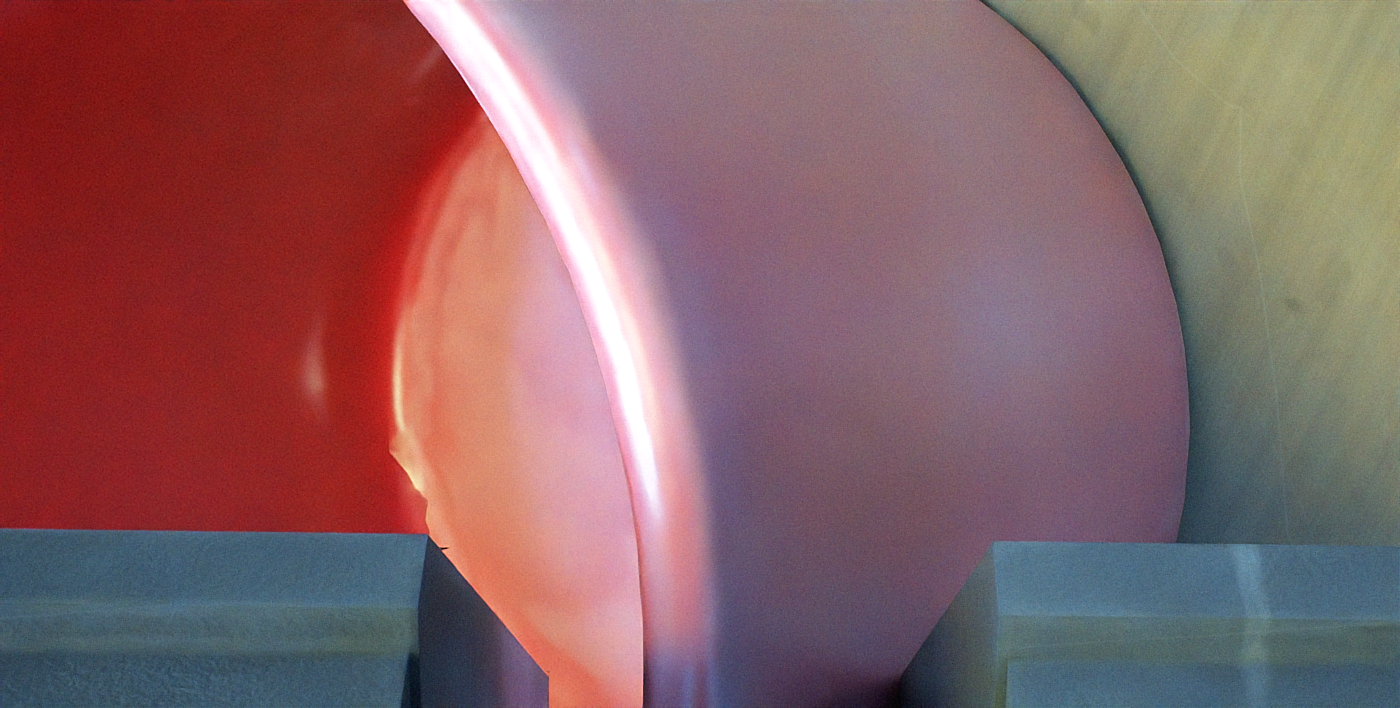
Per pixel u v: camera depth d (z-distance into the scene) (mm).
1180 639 139
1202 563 141
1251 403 286
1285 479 285
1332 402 282
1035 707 137
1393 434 280
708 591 200
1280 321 284
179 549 141
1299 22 280
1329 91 279
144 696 136
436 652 147
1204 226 286
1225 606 139
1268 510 286
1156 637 139
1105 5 289
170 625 138
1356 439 282
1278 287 284
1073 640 139
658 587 200
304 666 138
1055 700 137
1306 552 142
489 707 178
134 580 139
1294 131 281
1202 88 285
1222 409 287
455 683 157
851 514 217
